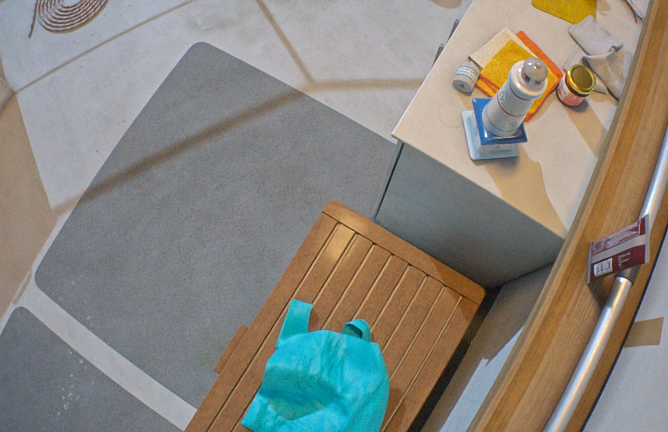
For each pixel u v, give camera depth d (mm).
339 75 1934
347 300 1323
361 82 1928
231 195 1819
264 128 1880
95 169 1841
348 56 1955
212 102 1904
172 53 1958
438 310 1317
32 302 1718
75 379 1655
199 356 1686
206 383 1665
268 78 1929
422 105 1101
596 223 712
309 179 1835
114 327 1703
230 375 1274
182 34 1979
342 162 1851
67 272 1747
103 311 1716
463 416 1195
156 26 1990
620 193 724
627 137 747
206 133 1874
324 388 1209
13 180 1830
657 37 798
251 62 1946
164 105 1902
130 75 1935
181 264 1760
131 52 1961
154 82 1927
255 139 1869
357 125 1885
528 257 1274
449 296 1326
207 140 1868
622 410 569
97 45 1972
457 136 1085
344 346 1254
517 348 661
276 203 1814
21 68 1952
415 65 1949
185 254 1768
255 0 2018
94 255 1763
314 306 1319
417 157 1144
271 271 1758
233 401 1258
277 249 1775
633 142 745
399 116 1896
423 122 1092
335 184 1831
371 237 1361
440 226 1452
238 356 1286
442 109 1100
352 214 1375
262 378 1273
